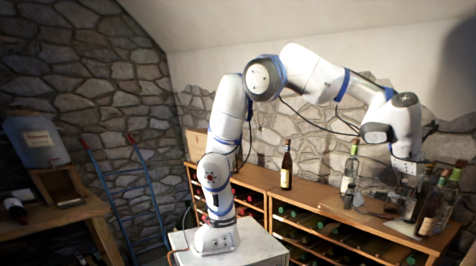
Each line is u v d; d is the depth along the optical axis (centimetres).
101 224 176.8
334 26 113.6
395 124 73.6
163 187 253.6
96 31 174.5
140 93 207.4
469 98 94.7
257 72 68.6
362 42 110.6
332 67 73.1
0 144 164.2
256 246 111.8
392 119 73.0
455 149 104.2
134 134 216.4
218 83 181.4
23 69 158.3
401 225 109.9
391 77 108.7
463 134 100.4
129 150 218.6
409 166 86.0
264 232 122.5
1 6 143.2
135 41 191.6
